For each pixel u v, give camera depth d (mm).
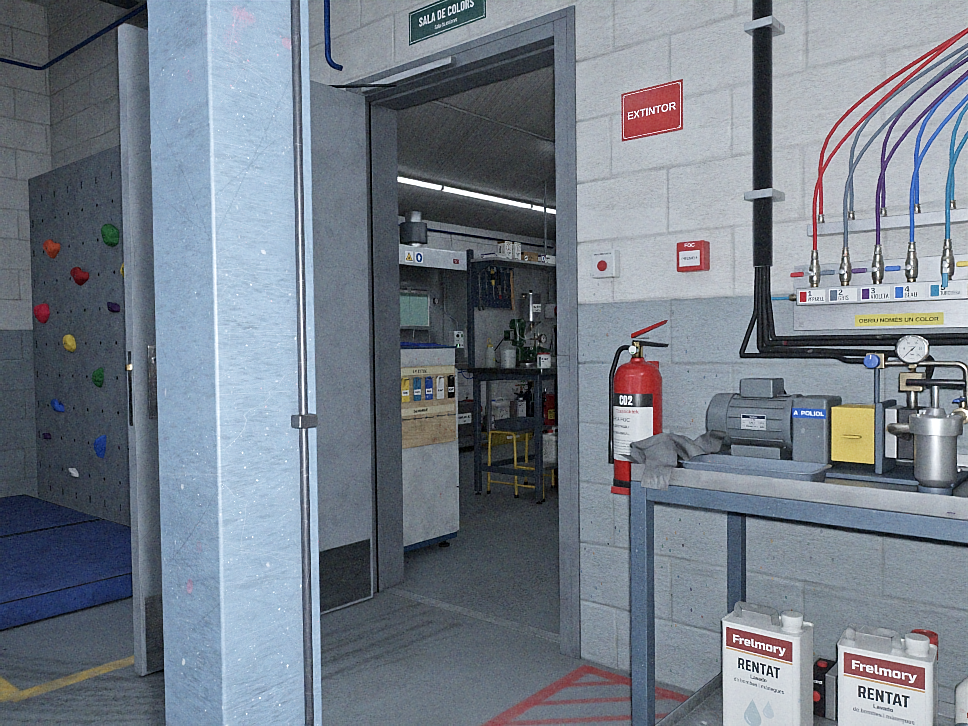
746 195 2095
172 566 681
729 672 1753
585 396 2586
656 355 2412
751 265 2210
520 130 4645
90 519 4363
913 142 1936
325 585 3077
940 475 1462
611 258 2458
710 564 2322
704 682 2343
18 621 2991
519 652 2691
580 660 2617
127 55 2459
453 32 2915
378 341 3339
